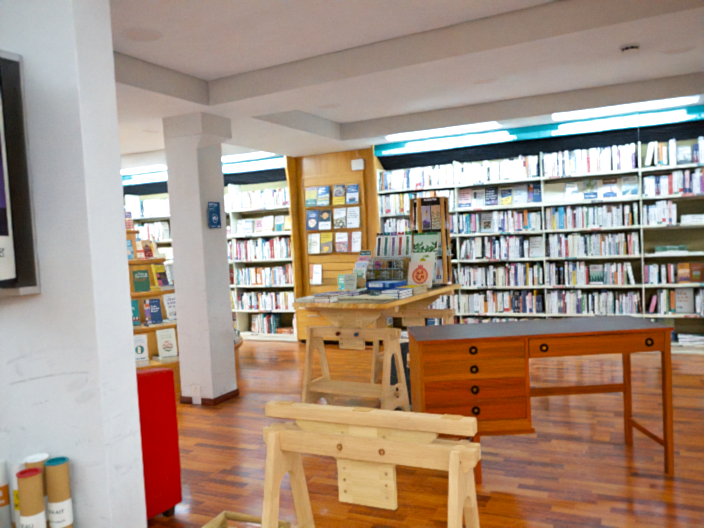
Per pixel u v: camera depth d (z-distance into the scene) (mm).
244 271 7872
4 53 1902
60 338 1974
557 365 5580
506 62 3744
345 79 3946
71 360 1959
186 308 4872
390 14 3319
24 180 1976
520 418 3065
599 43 3449
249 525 2765
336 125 6413
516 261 6582
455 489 1784
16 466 2008
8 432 2123
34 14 1922
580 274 6102
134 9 3059
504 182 6409
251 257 7812
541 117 5718
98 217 1916
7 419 2120
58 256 1951
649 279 5835
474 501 1945
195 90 4385
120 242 1994
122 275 1998
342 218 7287
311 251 7480
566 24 3246
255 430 4142
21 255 2007
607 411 4149
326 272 7481
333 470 3361
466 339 3021
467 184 6515
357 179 7212
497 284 6463
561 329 3129
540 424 3952
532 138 6142
